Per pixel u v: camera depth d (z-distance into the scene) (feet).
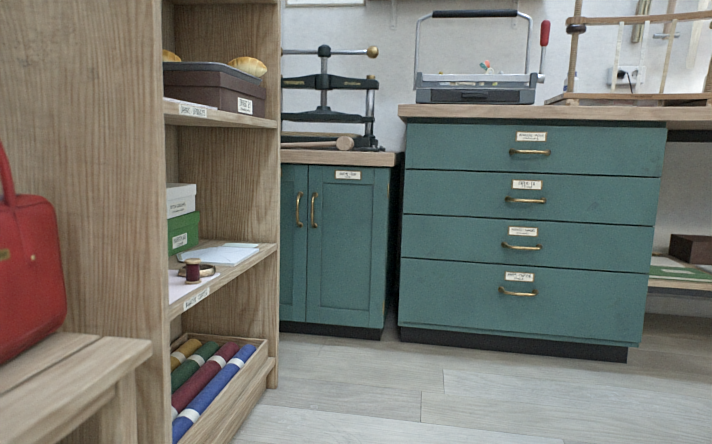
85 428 2.735
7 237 1.990
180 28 4.330
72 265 2.601
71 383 1.899
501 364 5.399
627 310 5.225
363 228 5.535
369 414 4.314
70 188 2.537
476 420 4.276
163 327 2.576
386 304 6.012
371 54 5.891
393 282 7.276
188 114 2.729
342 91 7.597
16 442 1.598
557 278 5.290
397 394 4.672
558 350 5.627
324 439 3.933
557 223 5.208
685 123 5.220
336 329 5.983
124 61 2.392
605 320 5.275
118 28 2.372
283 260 5.743
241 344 4.587
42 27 2.432
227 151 4.426
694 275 5.481
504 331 5.528
